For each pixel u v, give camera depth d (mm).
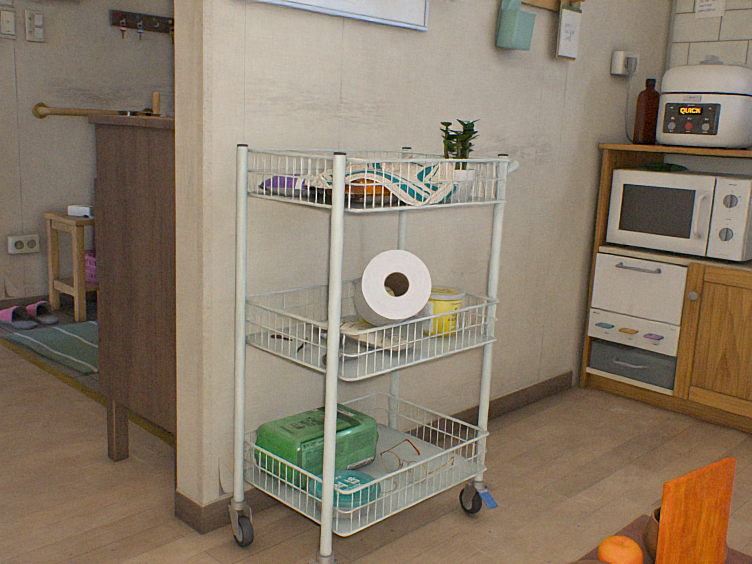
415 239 1977
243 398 1555
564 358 2636
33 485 1816
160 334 1717
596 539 1690
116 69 3479
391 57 1805
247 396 1668
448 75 1960
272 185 1469
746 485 1990
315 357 1461
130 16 3469
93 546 1573
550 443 2201
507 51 2118
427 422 2142
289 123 1624
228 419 1642
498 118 2141
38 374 2577
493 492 1887
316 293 1762
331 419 1359
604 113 2549
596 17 2414
